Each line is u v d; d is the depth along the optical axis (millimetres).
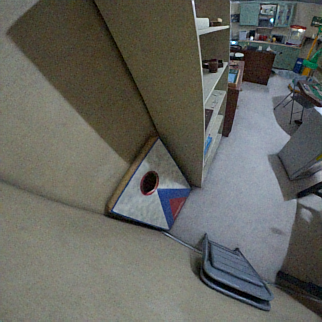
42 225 222
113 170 657
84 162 481
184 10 141
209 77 594
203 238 1177
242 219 1113
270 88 1794
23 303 55
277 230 901
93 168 536
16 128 202
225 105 1120
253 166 1304
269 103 1622
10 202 180
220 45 572
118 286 205
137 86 515
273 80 1895
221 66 627
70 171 433
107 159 591
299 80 762
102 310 122
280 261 746
